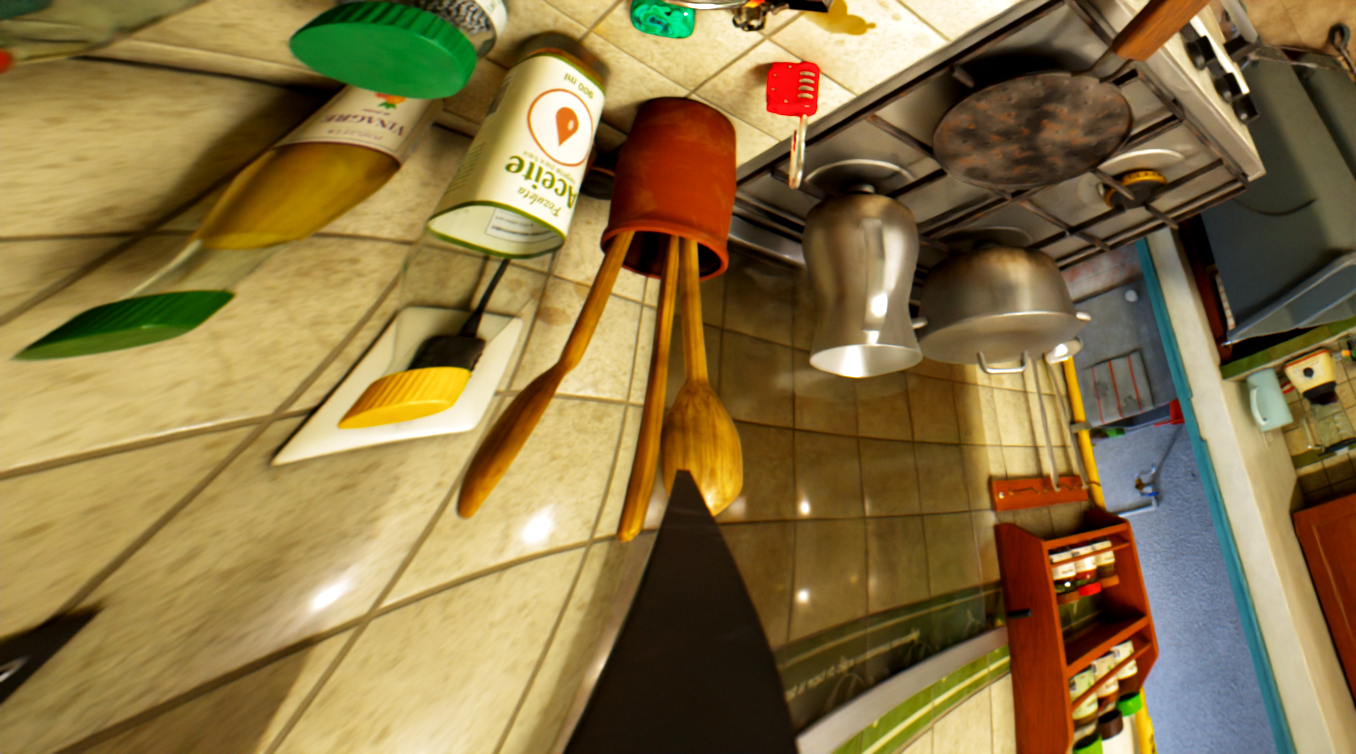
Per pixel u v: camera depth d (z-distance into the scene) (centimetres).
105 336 30.3
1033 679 66.3
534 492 41.7
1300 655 140.7
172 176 37.1
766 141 59.1
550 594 40.3
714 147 51.0
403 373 28.0
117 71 37.8
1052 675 65.6
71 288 34.1
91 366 33.5
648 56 48.2
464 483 28.9
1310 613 157.6
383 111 38.9
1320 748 131.6
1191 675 200.4
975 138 64.4
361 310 39.3
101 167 36.0
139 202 36.1
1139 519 245.5
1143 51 54.8
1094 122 66.6
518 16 42.1
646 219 42.7
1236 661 196.6
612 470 46.4
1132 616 85.7
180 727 32.2
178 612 32.7
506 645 38.3
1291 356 202.6
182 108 38.4
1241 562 159.5
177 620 32.7
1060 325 79.8
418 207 44.0
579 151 41.1
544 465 42.9
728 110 54.8
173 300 31.2
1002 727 63.5
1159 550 232.9
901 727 54.8
